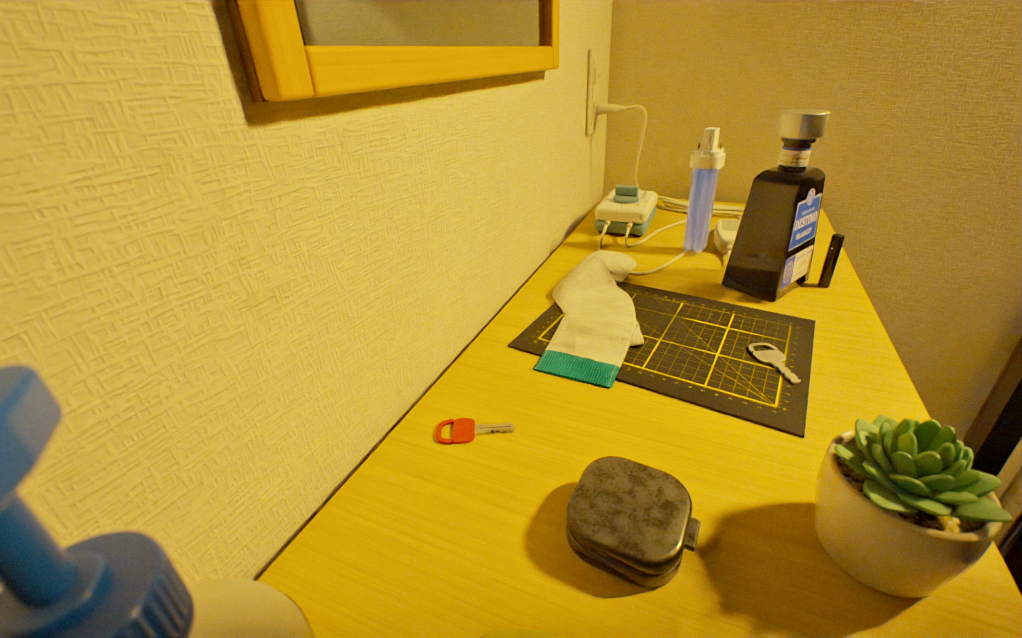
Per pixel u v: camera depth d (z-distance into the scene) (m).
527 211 0.552
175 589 0.102
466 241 0.424
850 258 0.791
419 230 0.352
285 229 0.241
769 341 0.415
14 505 0.080
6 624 0.084
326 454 0.295
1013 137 0.646
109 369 0.177
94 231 0.166
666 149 0.827
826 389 0.358
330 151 0.261
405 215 0.333
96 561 0.095
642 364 0.392
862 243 0.775
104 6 0.159
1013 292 0.725
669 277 0.546
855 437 0.246
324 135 0.255
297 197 0.245
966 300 0.754
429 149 0.348
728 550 0.247
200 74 0.191
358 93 0.273
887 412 0.334
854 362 0.387
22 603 0.084
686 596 0.227
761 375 0.373
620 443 0.317
